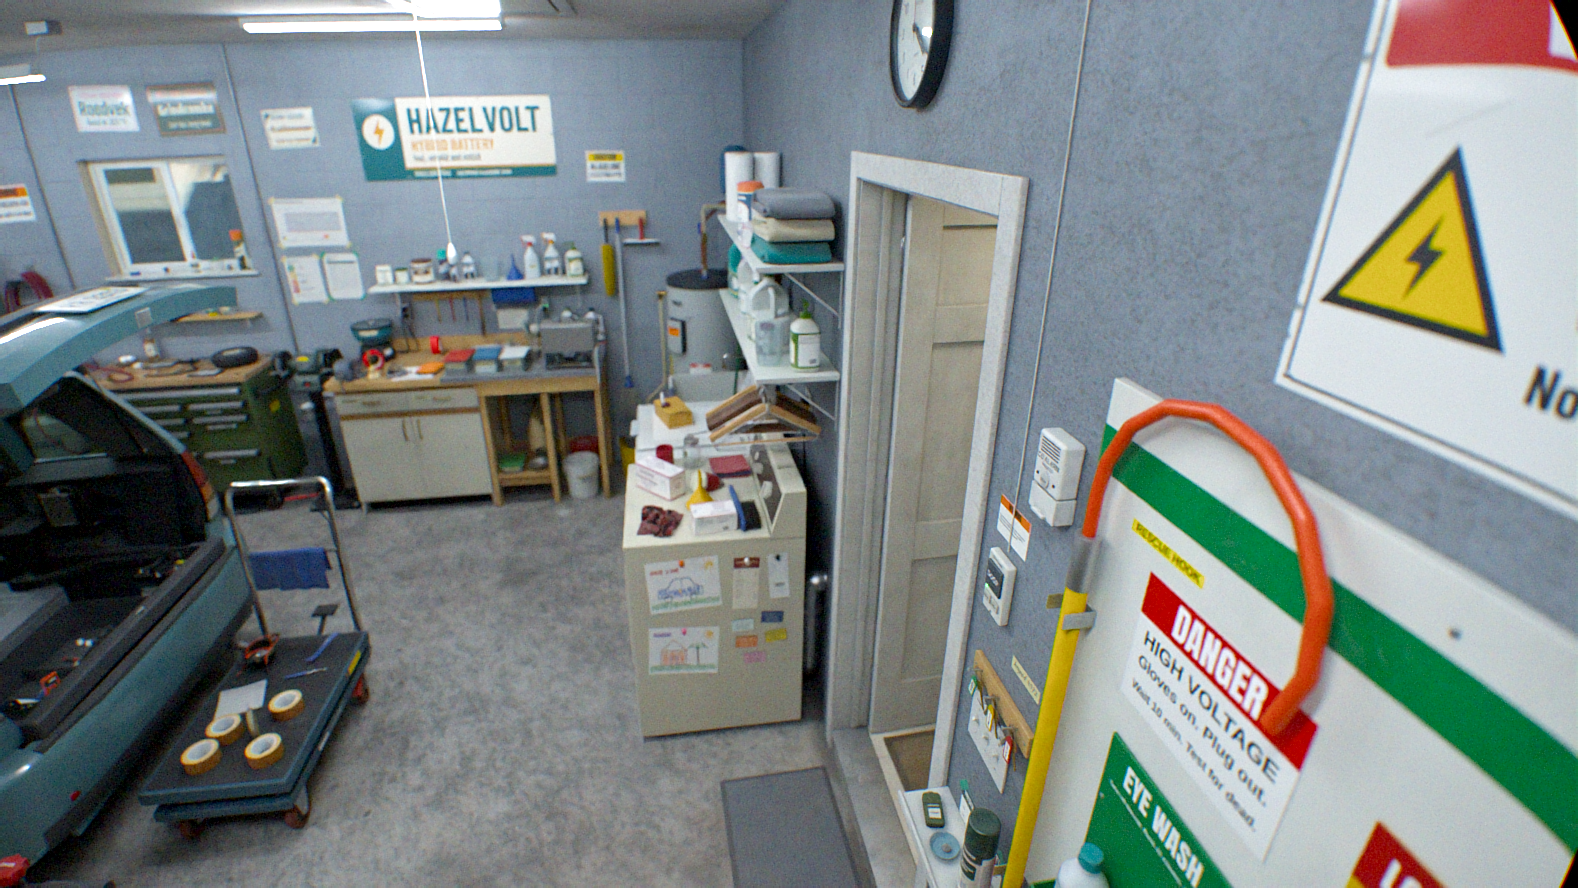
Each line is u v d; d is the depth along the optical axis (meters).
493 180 4.533
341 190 4.425
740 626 2.789
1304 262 0.647
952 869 1.451
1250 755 0.719
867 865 2.443
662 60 4.405
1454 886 0.519
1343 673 0.612
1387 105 0.557
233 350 4.537
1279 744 0.682
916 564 2.585
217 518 3.207
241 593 3.171
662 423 3.562
